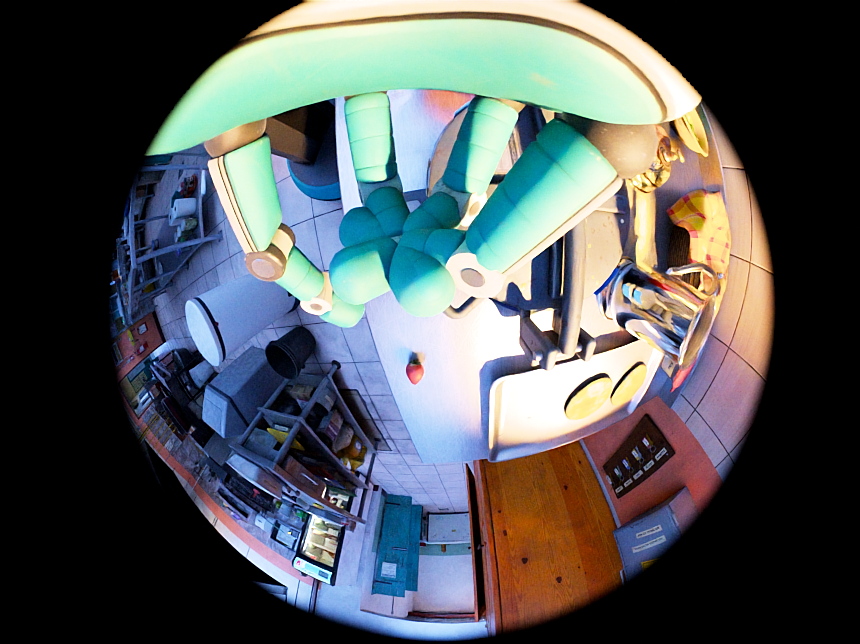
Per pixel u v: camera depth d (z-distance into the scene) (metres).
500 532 0.450
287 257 0.062
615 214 0.129
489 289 0.058
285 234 0.059
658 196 0.151
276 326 1.209
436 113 0.141
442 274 0.058
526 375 0.232
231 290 0.619
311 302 0.081
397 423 1.559
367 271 0.058
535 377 0.258
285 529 2.379
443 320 0.225
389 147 0.062
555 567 0.206
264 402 1.094
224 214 0.850
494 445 0.313
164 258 0.683
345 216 0.069
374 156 0.061
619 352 0.249
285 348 0.943
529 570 0.235
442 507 2.868
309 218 0.940
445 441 0.319
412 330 0.230
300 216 0.931
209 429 0.734
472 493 1.485
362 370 1.330
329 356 1.292
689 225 0.105
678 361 0.092
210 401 0.654
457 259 0.054
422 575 1.679
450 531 2.613
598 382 0.257
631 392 0.278
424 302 0.058
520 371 0.254
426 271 0.056
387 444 1.715
